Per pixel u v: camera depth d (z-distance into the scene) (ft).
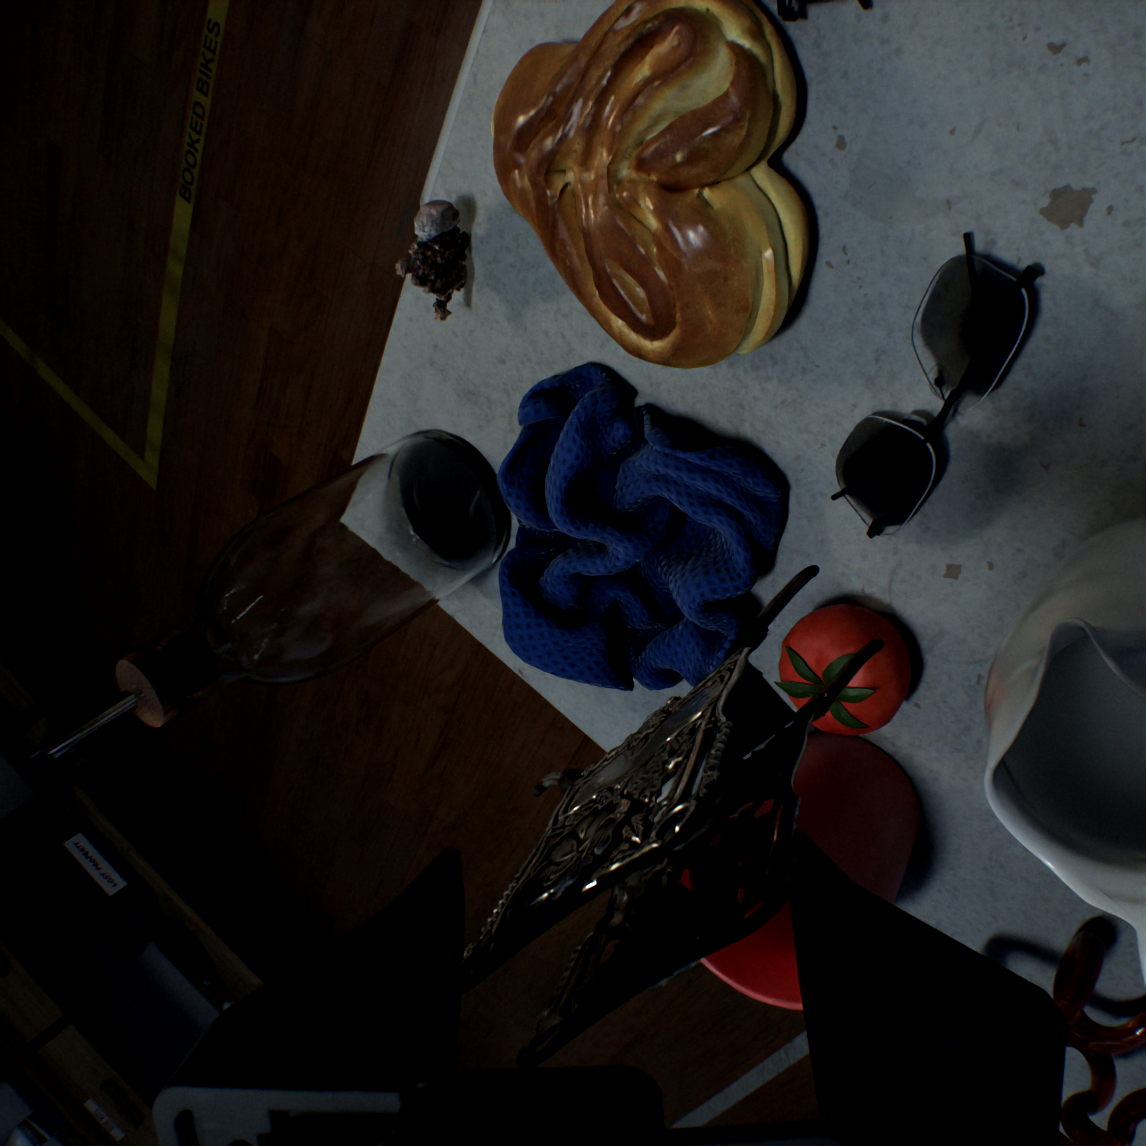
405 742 7.870
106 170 7.026
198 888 10.814
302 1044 0.439
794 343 1.520
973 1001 0.434
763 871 0.622
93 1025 9.539
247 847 10.301
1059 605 1.078
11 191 7.844
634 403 1.724
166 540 8.615
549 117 1.418
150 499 8.490
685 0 1.284
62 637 10.768
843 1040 0.511
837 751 1.705
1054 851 1.145
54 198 7.533
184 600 8.863
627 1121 0.383
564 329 1.736
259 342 6.856
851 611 1.580
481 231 1.742
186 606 8.886
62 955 9.851
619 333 1.513
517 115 1.439
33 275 8.147
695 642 1.737
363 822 8.747
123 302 7.557
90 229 7.424
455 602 2.183
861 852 1.546
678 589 1.674
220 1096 0.406
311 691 8.308
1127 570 1.059
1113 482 1.341
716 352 1.449
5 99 7.390
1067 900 1.656
